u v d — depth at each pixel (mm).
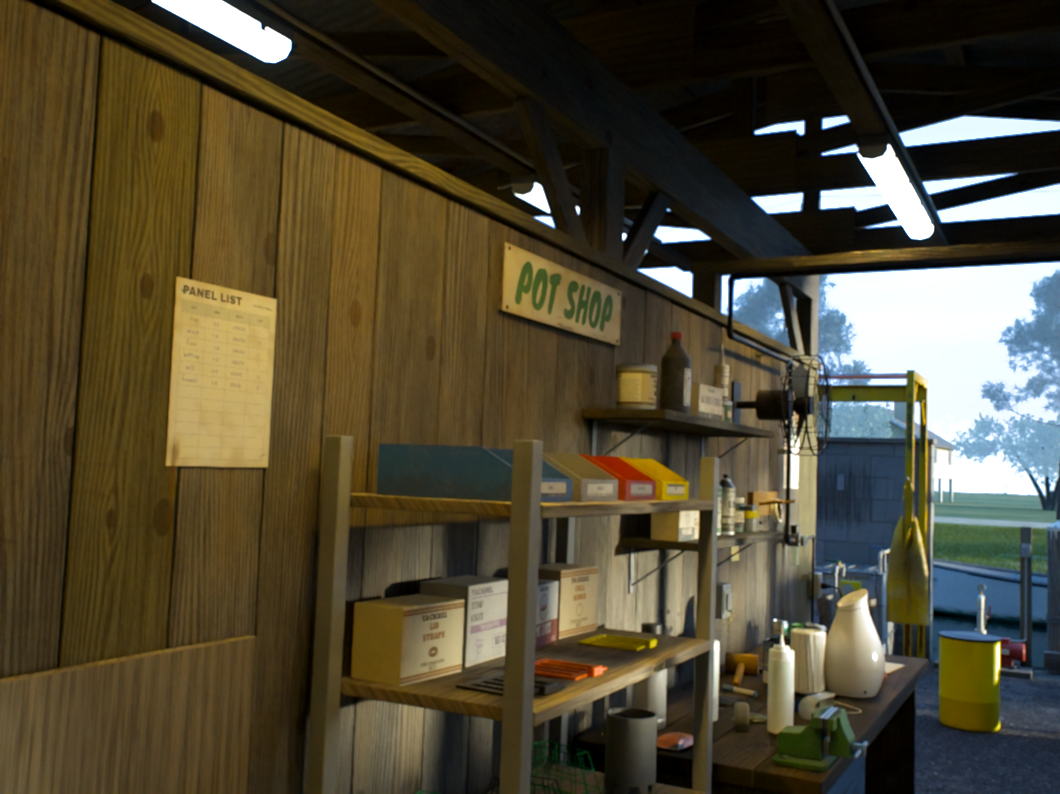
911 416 8622
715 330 3849
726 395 3553
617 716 2380
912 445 8601
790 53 2957
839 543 9719
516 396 2469
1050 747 6401
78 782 1327
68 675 1312
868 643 3350
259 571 1693
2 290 1285
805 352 5346
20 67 1307
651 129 3314
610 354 2972
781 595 4718
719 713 3057
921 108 4027
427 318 2129
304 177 1786
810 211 5482
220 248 1612
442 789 2185
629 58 3177
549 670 1918
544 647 2192
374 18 4664
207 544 1589
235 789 1574
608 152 2994
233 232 1637
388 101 3256
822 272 3693
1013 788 5492
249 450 1666
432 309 2145
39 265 1331
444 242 2186
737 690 3347
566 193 2804
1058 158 3792
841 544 9710
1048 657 8925
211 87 1595
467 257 2269
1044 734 6733
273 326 1715
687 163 3624
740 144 4341
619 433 3034
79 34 1384
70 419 1372
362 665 1796
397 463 1805
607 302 2919
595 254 2839
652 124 3321
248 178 1666
